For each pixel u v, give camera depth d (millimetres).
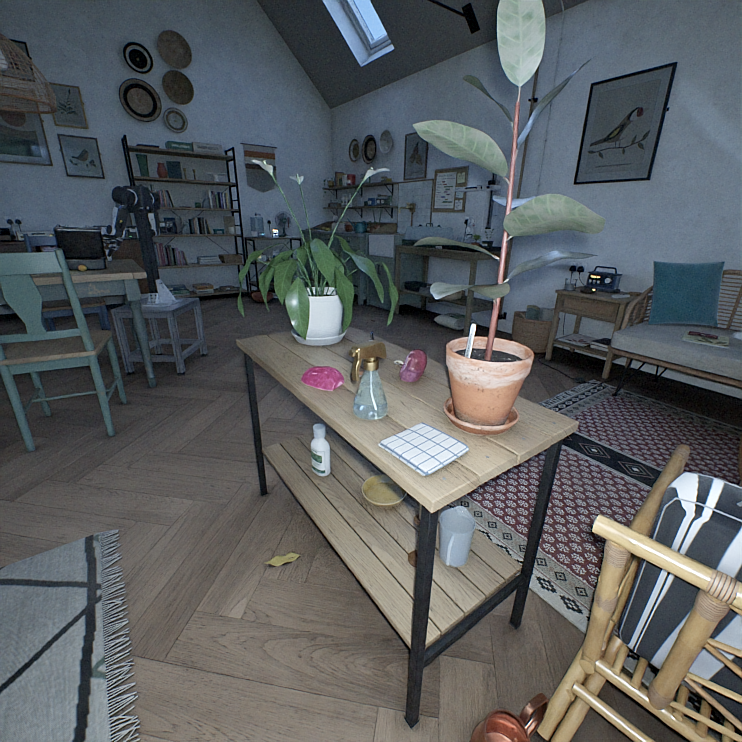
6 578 1157
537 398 2454
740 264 2388
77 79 4031
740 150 2282
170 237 4991
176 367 2673
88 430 1982
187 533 1350
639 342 2209
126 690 894
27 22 3699
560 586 1172
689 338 2162
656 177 2650
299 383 979
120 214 2320
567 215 518
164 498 1516
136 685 904
